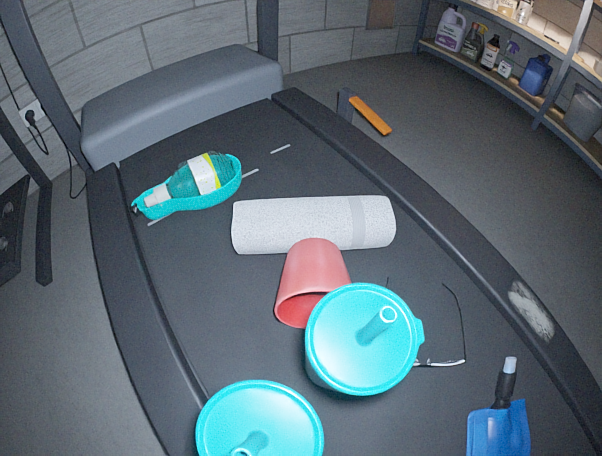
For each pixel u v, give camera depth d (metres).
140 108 0.576
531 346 0.321
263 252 0.405
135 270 0.408
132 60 0.718
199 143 0.613
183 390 0.305
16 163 0.640
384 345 0.173
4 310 0.484
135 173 0.562
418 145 0.844
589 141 0.823
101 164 0.581
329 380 0.158
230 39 0.875
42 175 0.706
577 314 0.463
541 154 0.878
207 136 0.628
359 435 0.280
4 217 0.536
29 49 0.336
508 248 0.605
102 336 0.486
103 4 0.511
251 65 0.685
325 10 0.971
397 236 0.458
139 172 0.563
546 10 0.734
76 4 0.452
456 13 1.091
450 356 0.333
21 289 0.531
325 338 0.178
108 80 0.712
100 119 0.566
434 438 0.264
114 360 0.457
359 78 1.140
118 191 0.516
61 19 0.453
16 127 0.568
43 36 0.449
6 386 0.359
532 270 0.560
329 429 0.287
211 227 0.472
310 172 0.548
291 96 0.712
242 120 0.664
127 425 0.380
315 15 0.970
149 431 0.379
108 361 0.454
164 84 0.647
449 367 0.324
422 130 0.900
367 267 0.425
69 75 0.603
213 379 0.327
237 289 0.406
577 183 0.782
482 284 0.394
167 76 0.681
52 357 0.437
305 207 0.391
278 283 0.412
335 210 0.388
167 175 0.553
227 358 0.345
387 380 0.158
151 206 0.484
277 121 0.657
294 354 0.349
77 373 0.427
